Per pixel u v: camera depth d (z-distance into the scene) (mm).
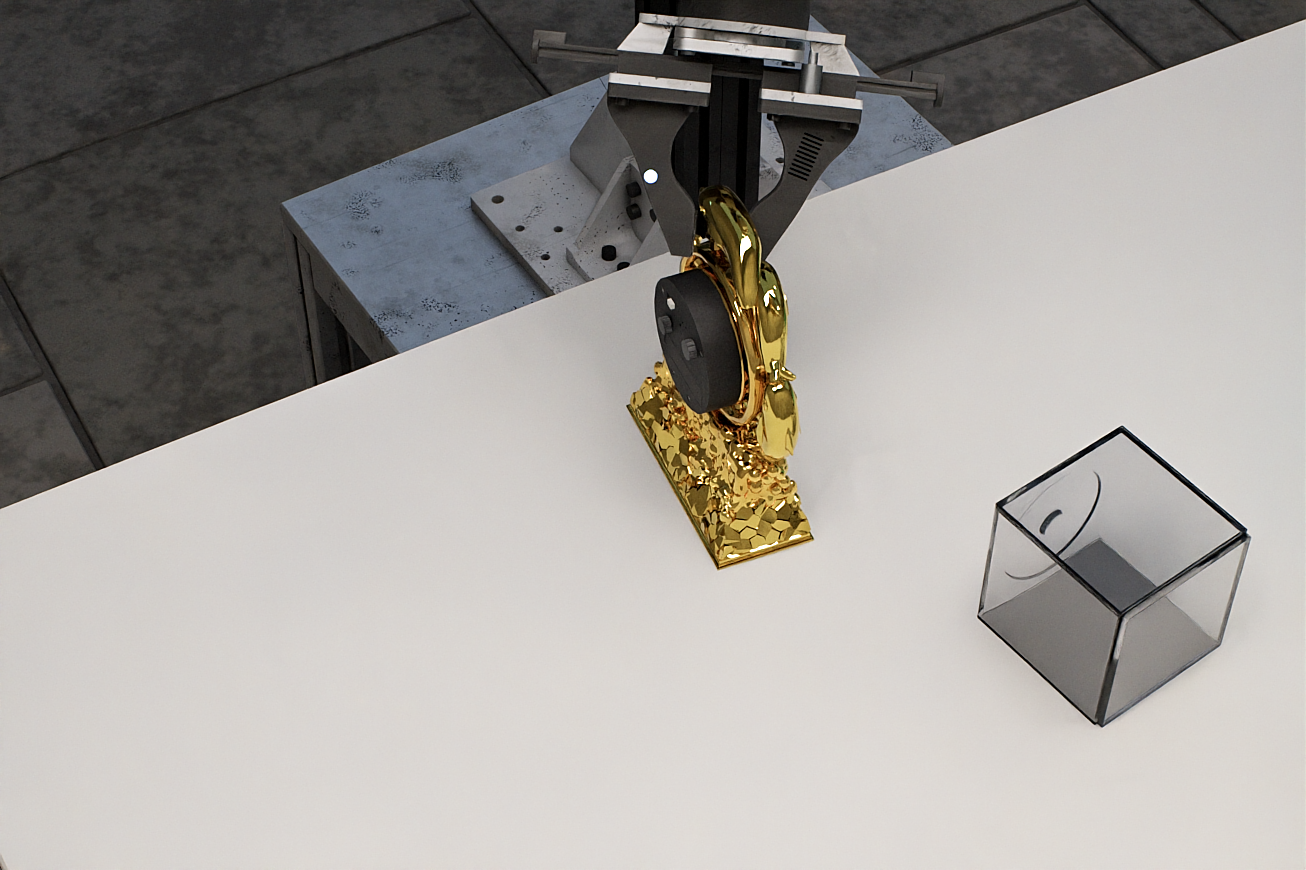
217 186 2450
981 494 1132
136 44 2602
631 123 1025
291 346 2301
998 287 1221
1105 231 1249
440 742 1041
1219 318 1208
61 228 2411
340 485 1135
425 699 1055
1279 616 1085
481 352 1191
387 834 1011
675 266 1230
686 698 1056
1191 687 1060
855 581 1098
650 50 1028
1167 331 1202
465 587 1096
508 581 1098
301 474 1140
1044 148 1291
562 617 1085
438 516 1123
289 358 2291
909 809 1019
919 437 1155
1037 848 1006
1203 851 1005
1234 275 1228
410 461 1145
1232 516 1123
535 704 1054
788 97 1012
